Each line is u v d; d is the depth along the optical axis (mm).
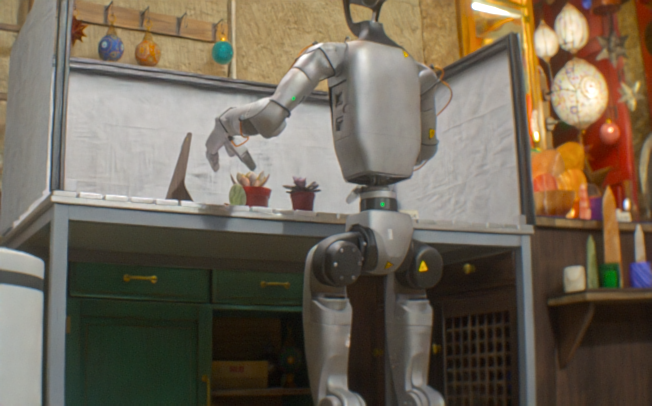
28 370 1186
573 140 4716
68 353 2829
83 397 2824
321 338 1819
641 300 2623
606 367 2617
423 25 4378
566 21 5025
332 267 1812
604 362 2618
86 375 2841
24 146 2273
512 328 2596
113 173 2793
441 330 2930
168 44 3761
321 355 1815
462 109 2813
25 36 2444
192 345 3021
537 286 2555
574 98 4690
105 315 2910
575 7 5246
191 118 2941
